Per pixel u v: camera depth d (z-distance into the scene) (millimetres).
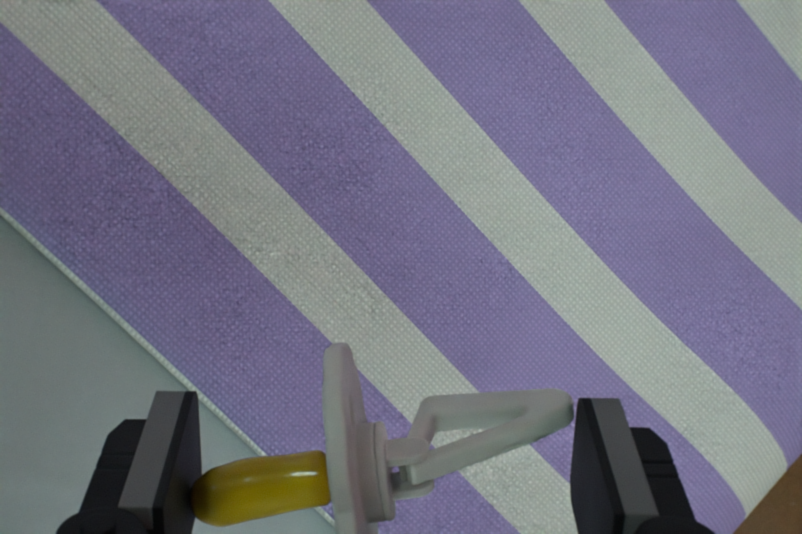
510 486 321
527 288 321
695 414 335
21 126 275
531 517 322
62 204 279
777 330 341
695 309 336
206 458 297
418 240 310
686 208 335
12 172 275
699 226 337
